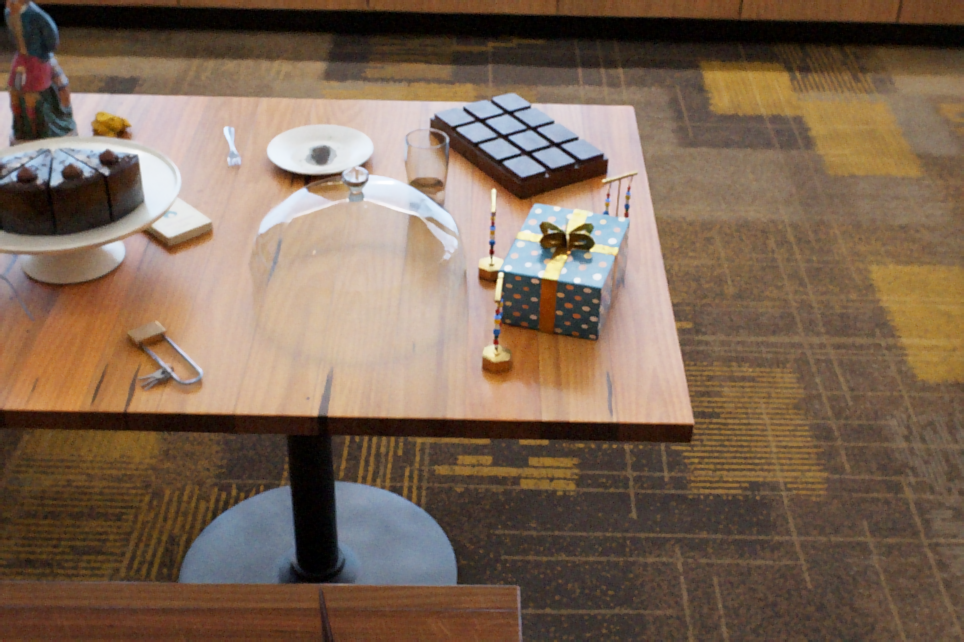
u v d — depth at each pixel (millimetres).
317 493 2258
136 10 4491
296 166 2144
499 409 1653
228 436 2755
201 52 4367
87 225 1773
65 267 1872
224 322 1796
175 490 2616
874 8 4378
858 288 3269
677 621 2360
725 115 4055
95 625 1732
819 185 3700
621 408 1659
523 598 2398
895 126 4015
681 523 2567
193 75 4217
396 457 2711
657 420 1641
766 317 3156
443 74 4261
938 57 4453
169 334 1771
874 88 4238
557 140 2180
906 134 3972
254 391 1673
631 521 2569
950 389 2937
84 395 1659
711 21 4493
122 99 2359
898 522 2582
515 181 2084
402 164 2179
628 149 2239
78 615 1746
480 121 2247
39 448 2712
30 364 1710
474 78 4241
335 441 2749
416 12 4423
